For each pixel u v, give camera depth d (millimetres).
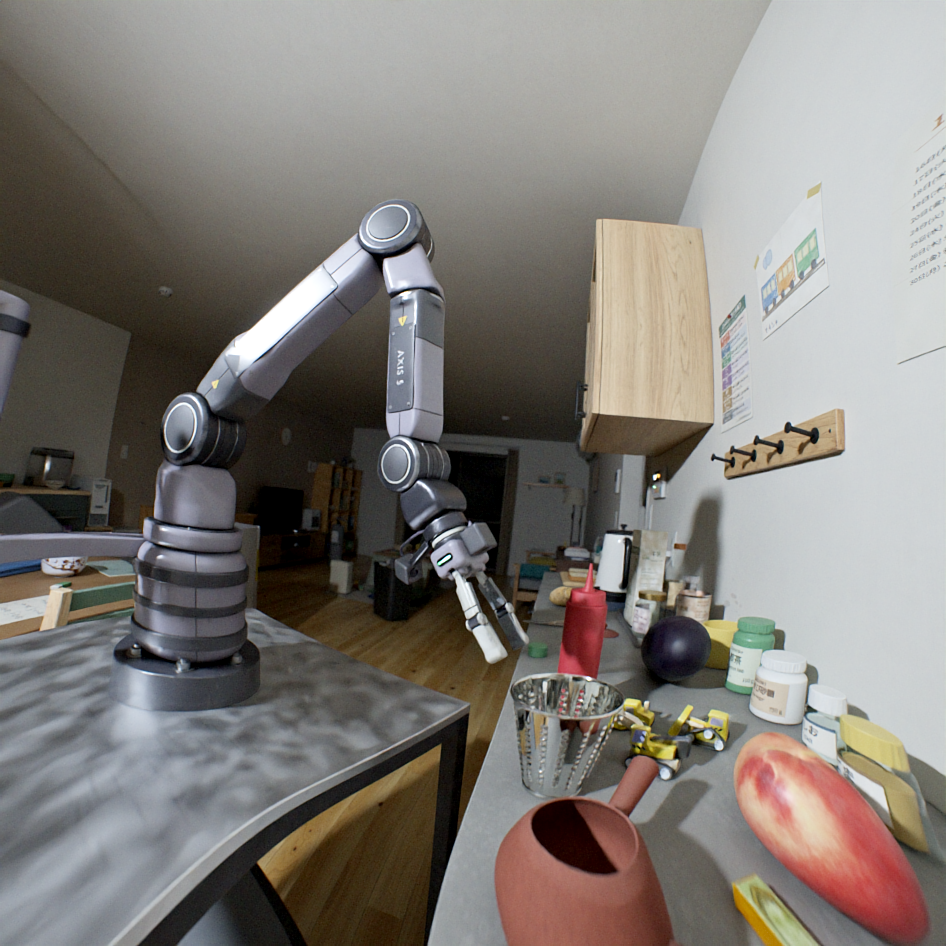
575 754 315
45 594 1001
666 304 1189
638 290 1209
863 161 472
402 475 437
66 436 2704
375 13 813
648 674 669
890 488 403
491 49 873
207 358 3999
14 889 246
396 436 458
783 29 697
